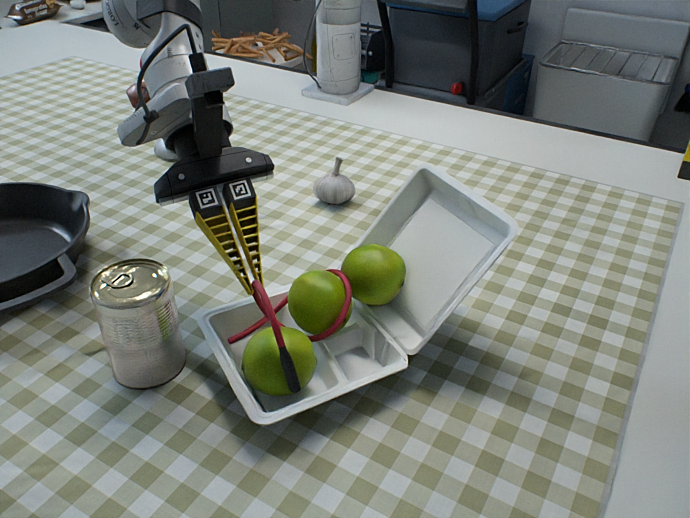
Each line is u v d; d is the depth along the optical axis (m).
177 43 0.629
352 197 0.916
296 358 0.566
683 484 0.526
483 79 2.211
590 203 0.935
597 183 0.991
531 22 2.790
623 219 0.897
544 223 0.883
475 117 1.224
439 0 1.983
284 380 0.563
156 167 1.014
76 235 0.806
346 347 0.653
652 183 0.996
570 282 0.765
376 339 0.641
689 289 0.758
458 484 0.521
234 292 0.737
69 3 2.217
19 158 1.034
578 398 0.605
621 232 0.866
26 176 0.980
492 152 1.086
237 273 0.601
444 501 0.508
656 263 0.803
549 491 0.517
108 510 0.496
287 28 3.459
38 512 0.494
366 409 0.589
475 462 0.540
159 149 1.035
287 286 0.696
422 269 0.663
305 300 0.614
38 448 0.545
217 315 0.656
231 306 0.666
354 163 1.038
